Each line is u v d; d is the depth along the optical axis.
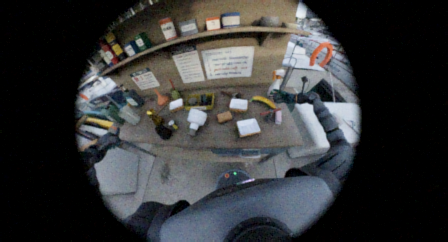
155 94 0.927
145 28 0.419
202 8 0.360
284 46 0.478
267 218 0.064
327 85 1.905
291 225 0.056
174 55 0.590
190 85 0.822
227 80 0.759
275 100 0.501
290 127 0.488
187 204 0.155
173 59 0.616
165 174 1.178
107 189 0.662
